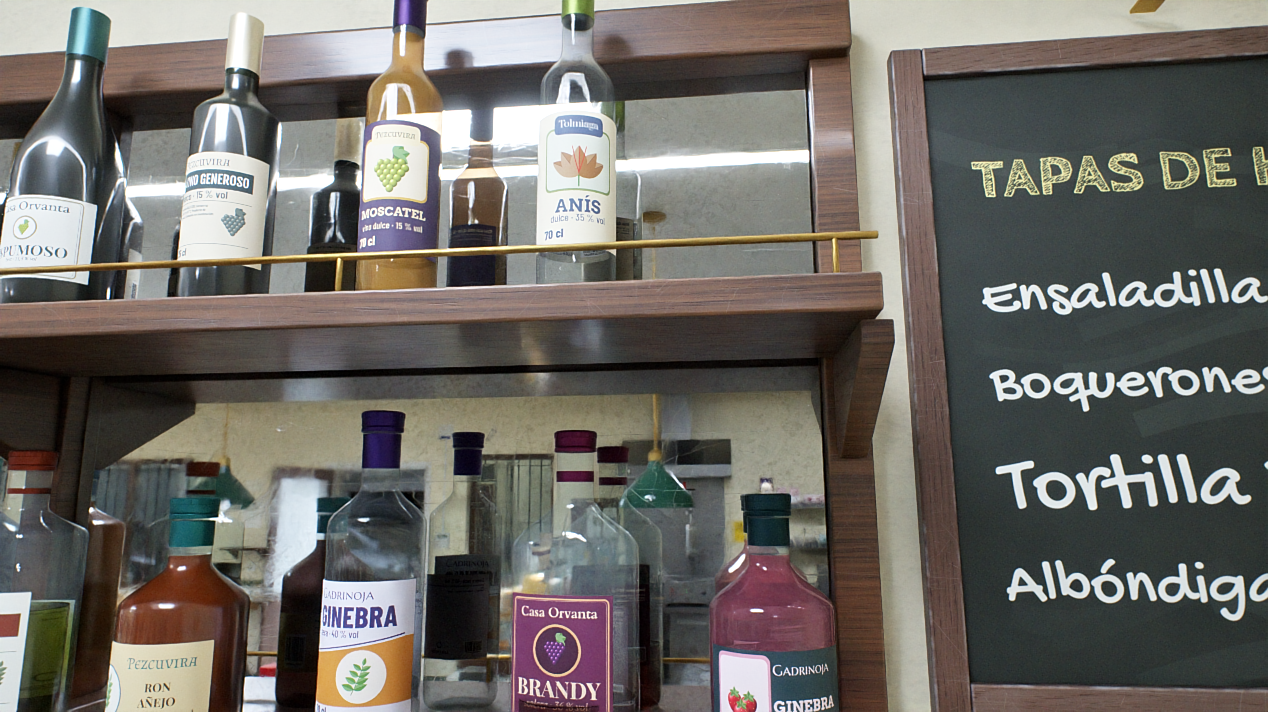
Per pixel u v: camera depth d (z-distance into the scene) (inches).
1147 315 28.20
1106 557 26.96
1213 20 30.55
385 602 24.02
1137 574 26.76
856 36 32.10
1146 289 28.37
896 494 28.79
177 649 23.79
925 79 30.65
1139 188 29.03
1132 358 28.00
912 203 29.50
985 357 28.58
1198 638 26.21
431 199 27.21
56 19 36.72
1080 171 29.38
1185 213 28.68
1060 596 26.91
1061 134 29.71
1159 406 27.62
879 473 28.98
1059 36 31.14
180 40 35.75
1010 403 28.20
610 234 26.24
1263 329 27.68
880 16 32.14
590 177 25.98
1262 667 25.85
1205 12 30.65
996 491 27.73
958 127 30.20
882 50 31.87
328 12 35.12
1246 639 26.04
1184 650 26.19
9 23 36.99
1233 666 25.95
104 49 30.54
